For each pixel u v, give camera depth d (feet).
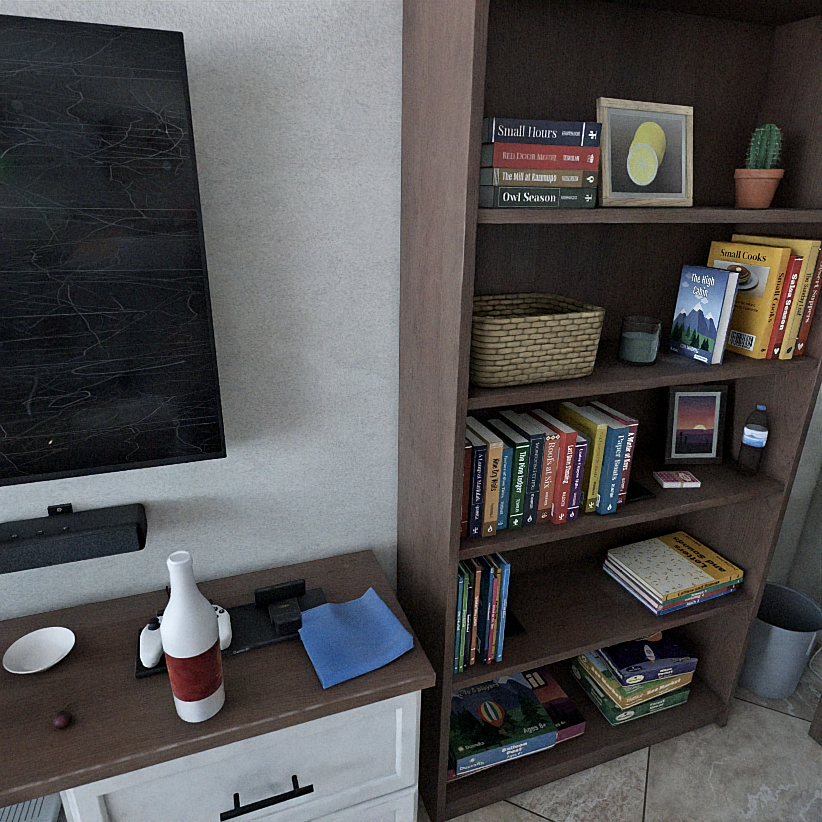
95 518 3.626
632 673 5.013
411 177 3.526
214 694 2.973
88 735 2.899
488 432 3.710
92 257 3.032
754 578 4.907
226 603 3.832
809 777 4.987
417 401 3.847
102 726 2.949
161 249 3.130
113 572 3.978
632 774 4.988
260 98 3.329
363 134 3.583
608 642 4.455
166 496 3.926
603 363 4.000
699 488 4.464
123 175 2.958
